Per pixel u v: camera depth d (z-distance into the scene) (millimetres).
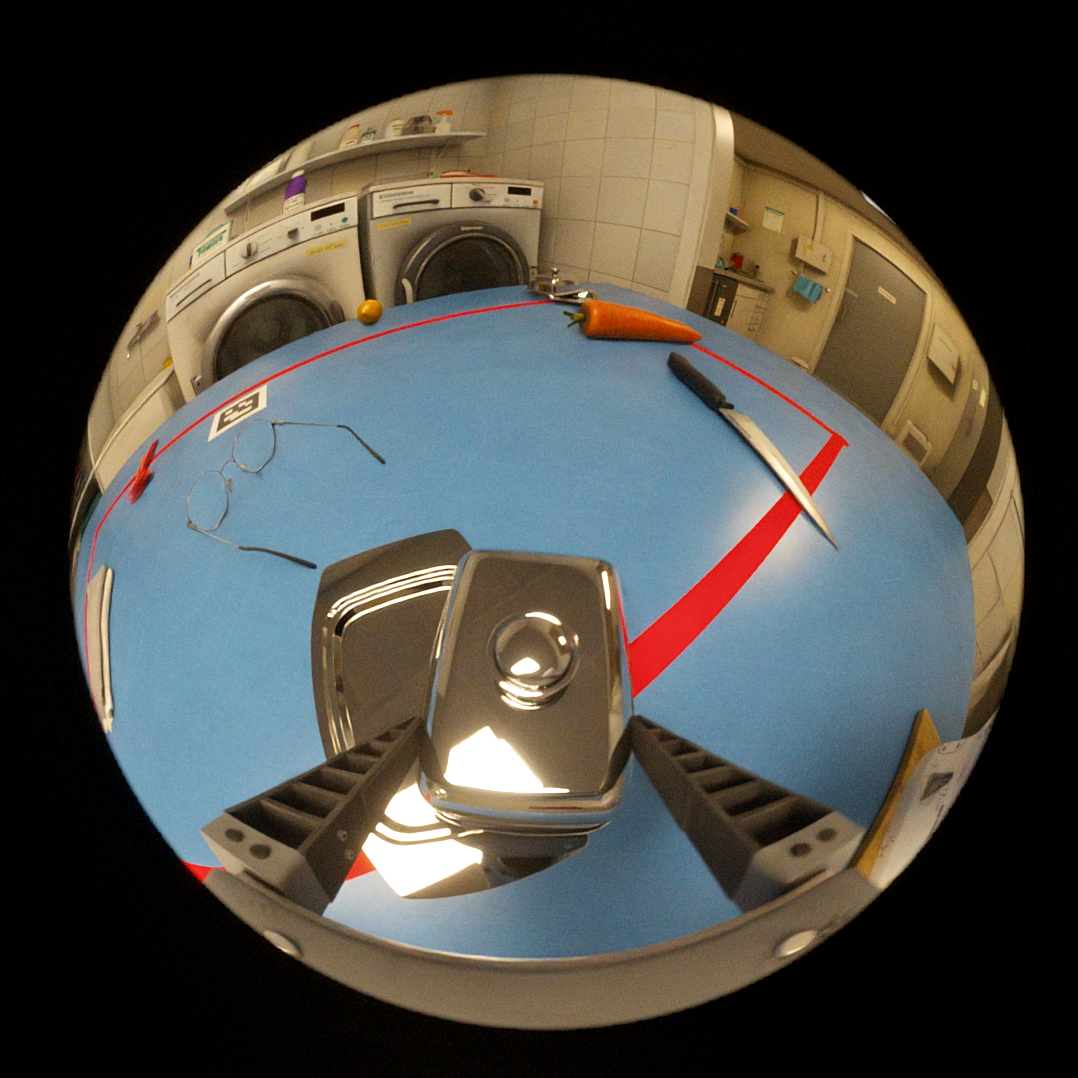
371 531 210
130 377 361
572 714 106
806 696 158
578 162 638
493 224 729
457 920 86
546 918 90
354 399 317
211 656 142
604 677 114
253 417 304
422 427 284
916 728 123
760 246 1982
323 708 132
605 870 107
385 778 75
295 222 375
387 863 93
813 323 2120
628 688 119
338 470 245
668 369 410
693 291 773
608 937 82
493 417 298
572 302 614
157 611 146
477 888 92
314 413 301
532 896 98
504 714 104
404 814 116
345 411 301
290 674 148
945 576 231
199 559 181
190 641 143
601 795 90
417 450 263
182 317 304
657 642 178
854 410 490
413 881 90
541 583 136
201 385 487
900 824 64
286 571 186
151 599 150
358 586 174
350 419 292
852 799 111
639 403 336
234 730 120
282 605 171
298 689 144
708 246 656
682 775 74
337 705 136
